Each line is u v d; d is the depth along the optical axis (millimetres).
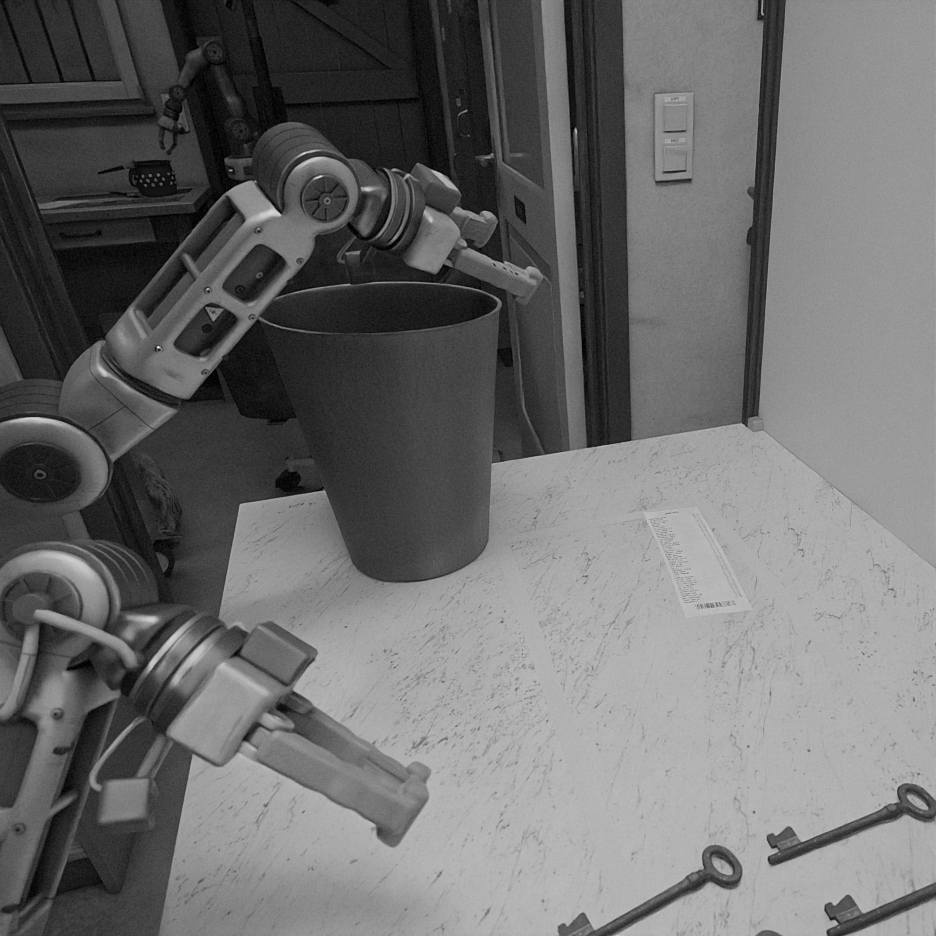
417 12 3630
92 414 625
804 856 582
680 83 1490
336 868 586
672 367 1766
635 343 1712
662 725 702
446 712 724
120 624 416
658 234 1614
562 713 718
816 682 743
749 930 534
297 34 3754
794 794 631
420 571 903
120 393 625
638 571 916
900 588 870
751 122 1564
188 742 408
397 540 876
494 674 768
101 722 463
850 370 992
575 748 681
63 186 3538
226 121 3451
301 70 3825
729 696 731
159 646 424
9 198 1299
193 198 3284
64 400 616
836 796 628
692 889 556
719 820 612
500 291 3719
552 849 594
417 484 838
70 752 438
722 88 1517
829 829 601
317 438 836
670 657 781
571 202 1657
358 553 909
